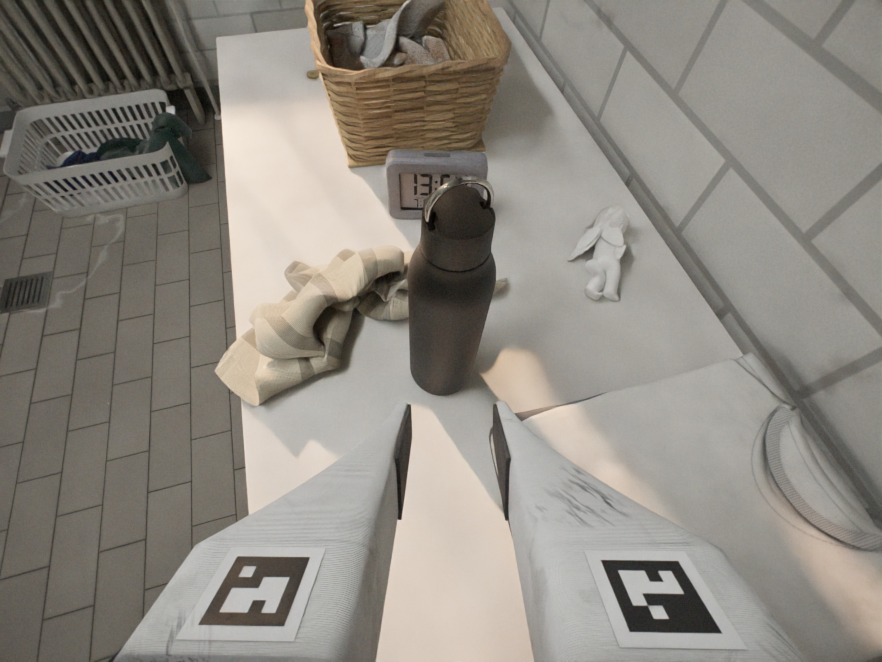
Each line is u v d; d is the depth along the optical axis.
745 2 0.464
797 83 0.432
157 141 1.626
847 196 0.412
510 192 0.678
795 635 0.370
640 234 0.644
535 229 0.642
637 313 0.574
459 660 0.386
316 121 0.748
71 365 1.428
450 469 0.467
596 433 0.451
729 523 0.418
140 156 1.588
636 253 0.625
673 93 0.580
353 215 0.643
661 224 0.654
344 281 0.514
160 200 1.789
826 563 0.403
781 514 0.425
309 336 0.477
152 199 1.773
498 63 0.580
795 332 0.489
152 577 1.142
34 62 1.674
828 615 0.379
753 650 0.064
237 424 1.350
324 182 0.675
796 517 0.425
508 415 0.142
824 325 0.457
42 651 1.059
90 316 1.520
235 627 0.069
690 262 0.615
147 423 1.342
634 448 0.448
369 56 0.786
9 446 1.294
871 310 0.413
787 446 0.461
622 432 0.454
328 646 0.066
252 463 0.464
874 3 0.363
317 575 0.078
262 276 0.584
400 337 0.545
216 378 1.422
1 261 1.623
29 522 1.196
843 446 0.466
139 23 1.654
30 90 1.735
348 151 0.691
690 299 0.589
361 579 0.079
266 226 0.627
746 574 0.396
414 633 0.395
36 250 1.653
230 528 0.090
